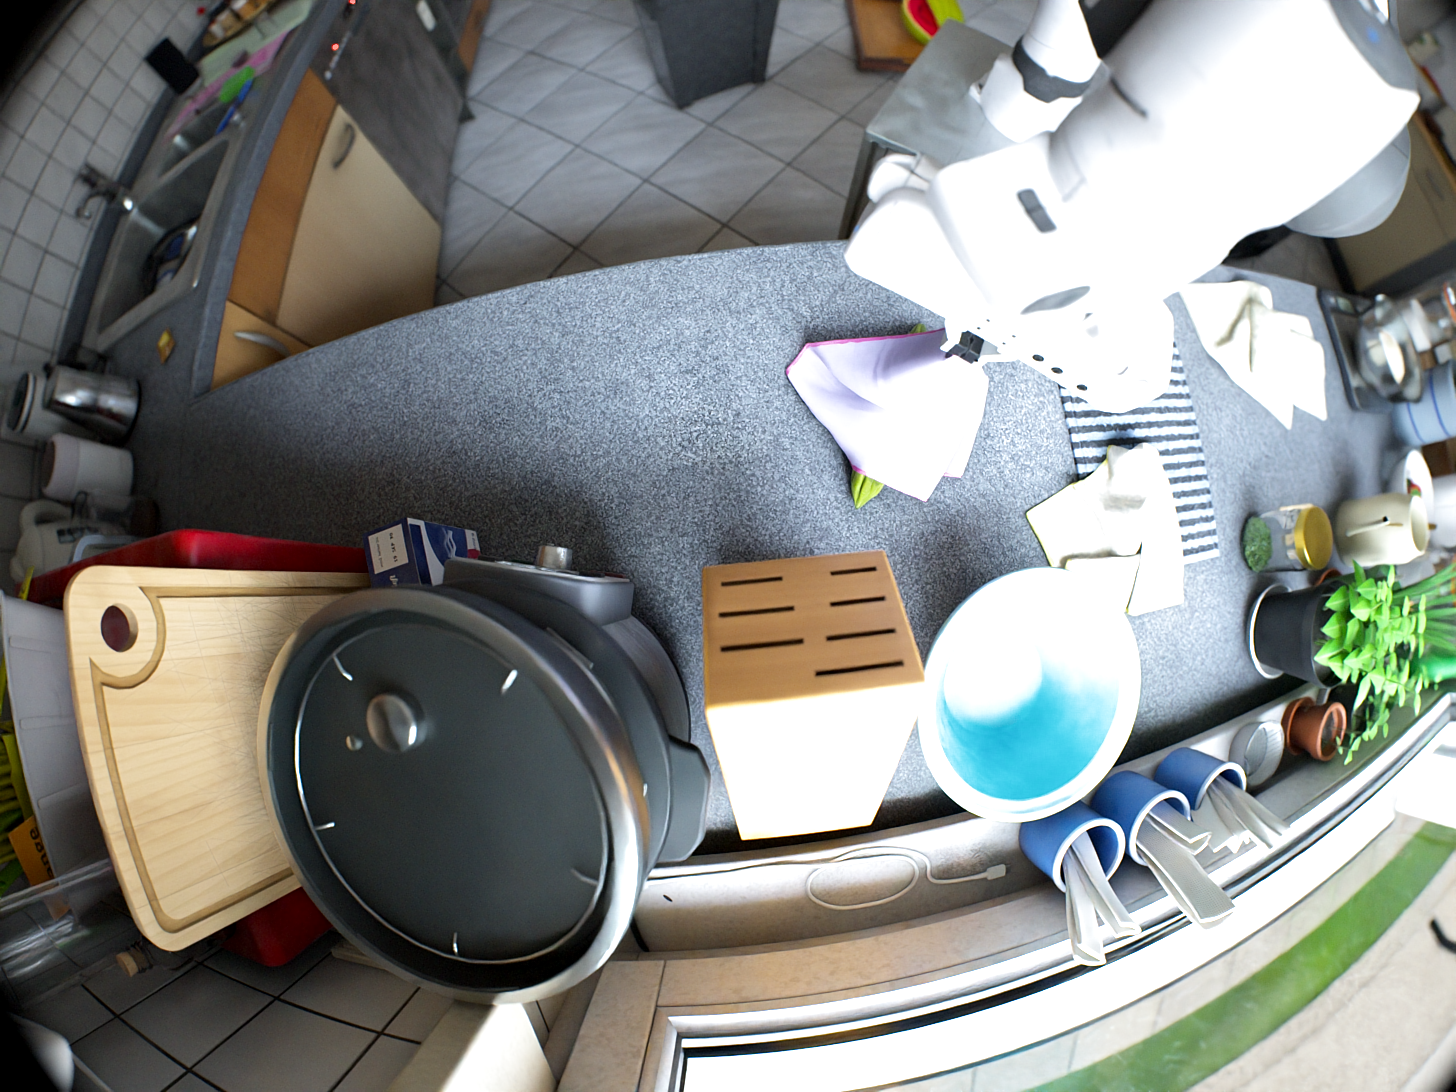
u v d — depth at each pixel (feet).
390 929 0.739
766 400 1.652
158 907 0.445
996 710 1.555
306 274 2.508
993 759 1.426
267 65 1.819
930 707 1.272
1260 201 0.351
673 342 1.665
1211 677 1.594
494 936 0.745
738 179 4.727
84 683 0.441
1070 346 0.877
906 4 4.401
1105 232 0.531
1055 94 1.749
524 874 0.758
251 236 1.960
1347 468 1.675
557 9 4.994
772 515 1.625
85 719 0.426
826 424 1.600
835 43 4.933
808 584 1.039
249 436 1.632
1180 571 1.608
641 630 1.384
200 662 0.720
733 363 1.661
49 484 1.085
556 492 1.624
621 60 4.883
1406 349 1.456
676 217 4.684
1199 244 0.467
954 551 1.622
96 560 0.739
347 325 3.001
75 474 1.213
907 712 0.917
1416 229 2.967
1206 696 1.588
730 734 0.914
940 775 1.241
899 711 0.910
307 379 1.651
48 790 0.482
